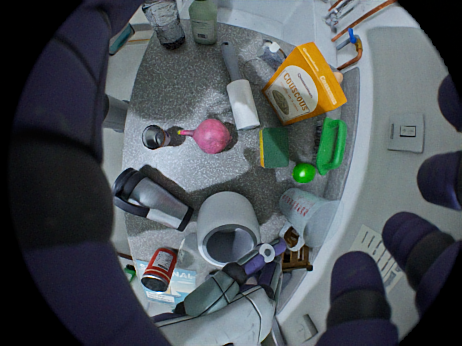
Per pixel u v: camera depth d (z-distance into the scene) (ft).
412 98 0.414
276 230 1.222
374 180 0.762
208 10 0.463
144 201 0.714
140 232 1.001
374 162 0.775
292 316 1.137
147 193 0.736
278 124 1.017
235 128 0.970
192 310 0.179
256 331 0.181
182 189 0.995
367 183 0.821
